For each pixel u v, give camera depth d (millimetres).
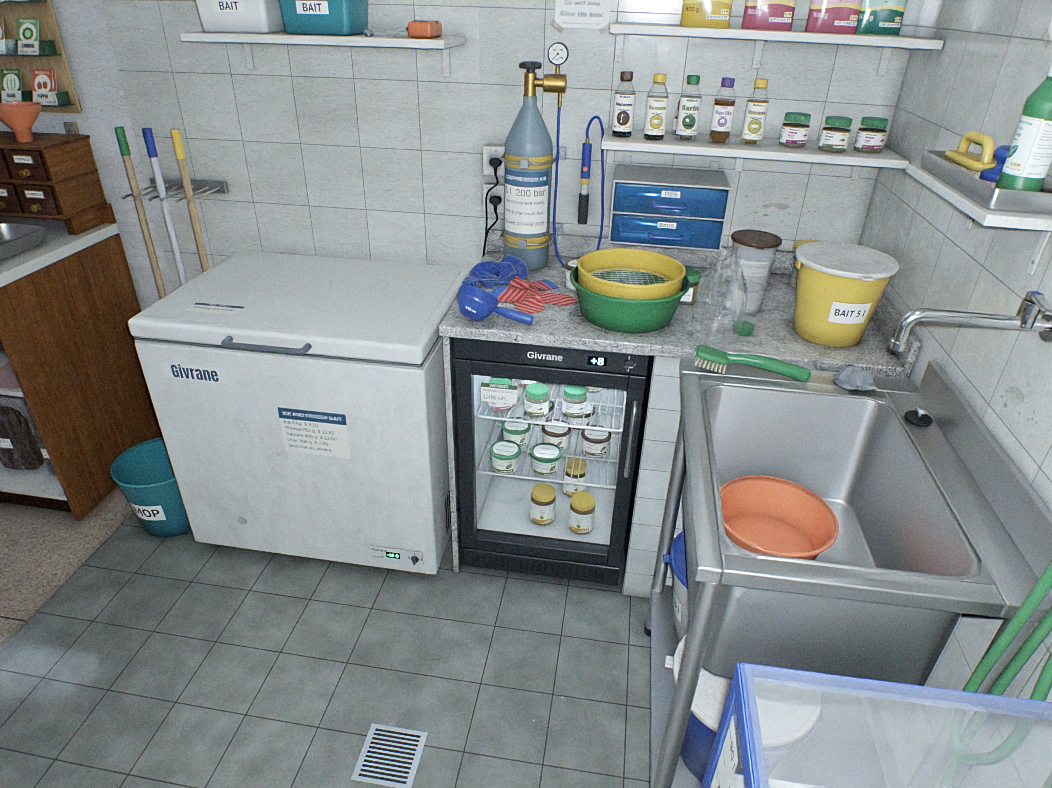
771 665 1185
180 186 2254
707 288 1988
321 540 2122
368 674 1862
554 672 1885
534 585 2161
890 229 1806
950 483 1240
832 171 1957
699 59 1862
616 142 1798
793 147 1816
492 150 2041
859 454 1560
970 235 1376
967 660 1229
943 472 1269
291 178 2213
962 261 1400
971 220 1369
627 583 2108
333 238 2300
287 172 2205
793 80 1853
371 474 1951
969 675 1217
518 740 1708
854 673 1166
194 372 1859
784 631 1139
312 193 2229
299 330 1773
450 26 1913
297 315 1850
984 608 1000
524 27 1887
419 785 1602
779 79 1857
